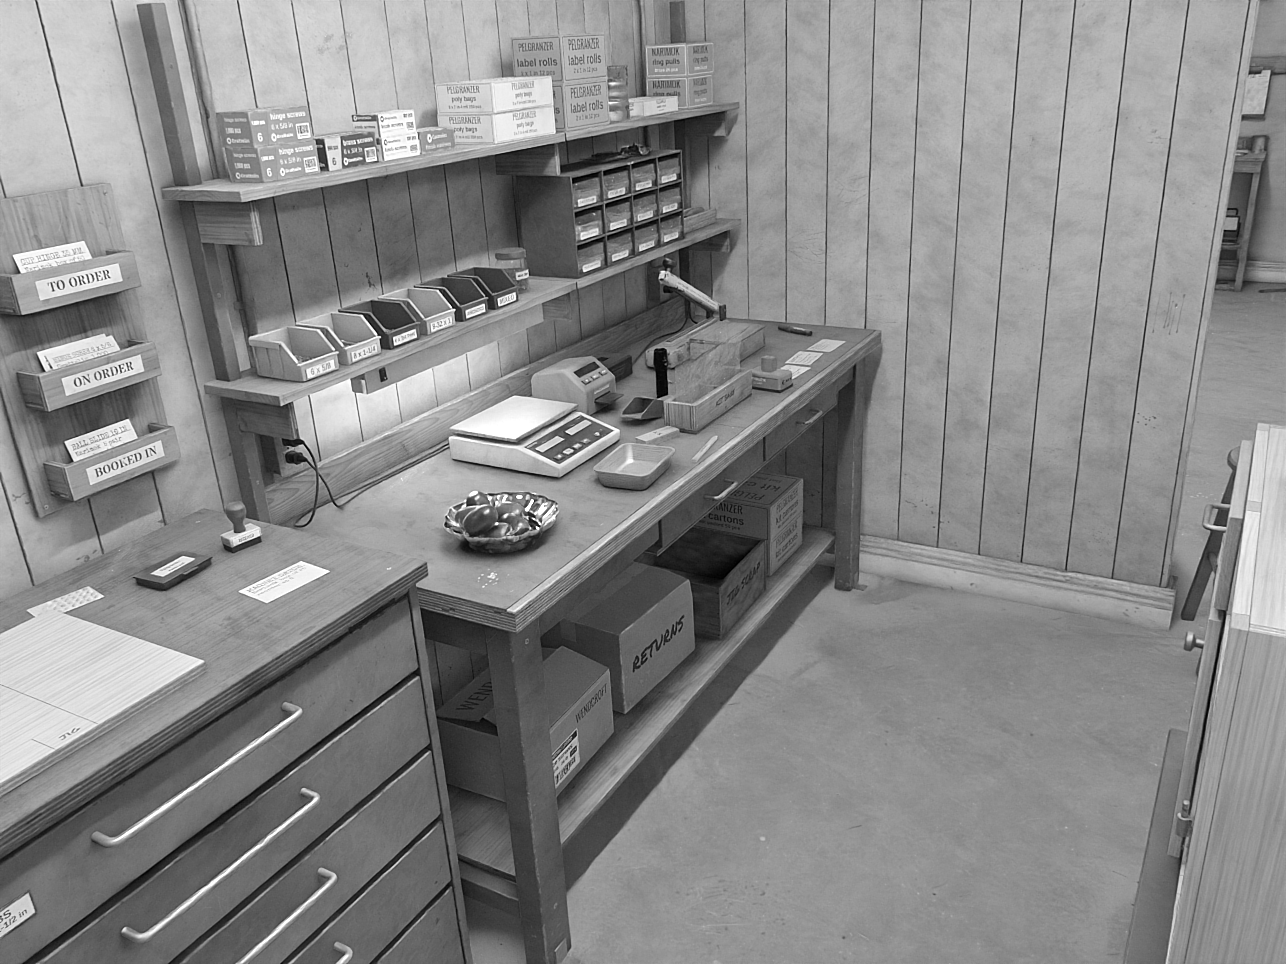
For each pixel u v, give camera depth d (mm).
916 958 2251
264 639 1618
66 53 1773
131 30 1864
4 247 1717
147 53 1855
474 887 2275
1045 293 3215
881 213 3371
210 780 1473
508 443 2463
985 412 3437
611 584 2930
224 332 2037
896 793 2736
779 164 3477
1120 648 3304
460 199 2681
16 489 1811
